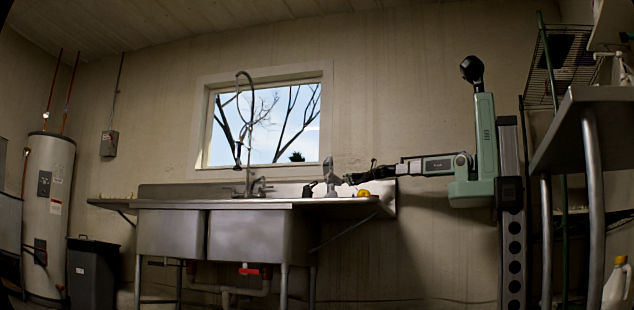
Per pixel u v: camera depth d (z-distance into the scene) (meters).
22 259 3.092
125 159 3.684
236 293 2.758
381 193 2.925
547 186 1.471
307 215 2.713
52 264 3.217
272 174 3.232
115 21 3.470
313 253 2.790
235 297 2.876
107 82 3.995
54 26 3.395
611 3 1.273
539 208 2.644
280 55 3.469
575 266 2.473
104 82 4.009
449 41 3.096
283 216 2.472
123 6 3.254
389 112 3.098
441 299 2.691
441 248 2.773
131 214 3.364
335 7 3.344
